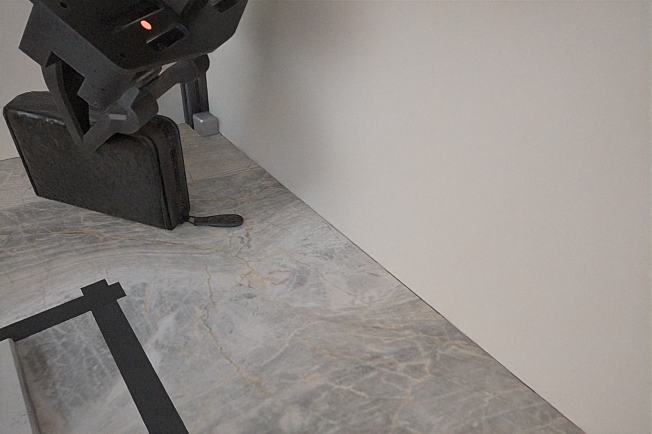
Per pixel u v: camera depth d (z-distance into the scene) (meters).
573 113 0.156
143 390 0.197
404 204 0.244
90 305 0.233
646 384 0.169
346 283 0.265
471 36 0.178
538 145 0.171
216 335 0.225
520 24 0.161
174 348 0.217
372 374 0.215
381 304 0.254
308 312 0.244
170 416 0.188
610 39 0.140
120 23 0.193
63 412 0.186
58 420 0.183
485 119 0.185
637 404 0.174
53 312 0.227
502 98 0.176
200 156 0.377
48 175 0.284
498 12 0.165
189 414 0.190
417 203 0.235
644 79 0.136
